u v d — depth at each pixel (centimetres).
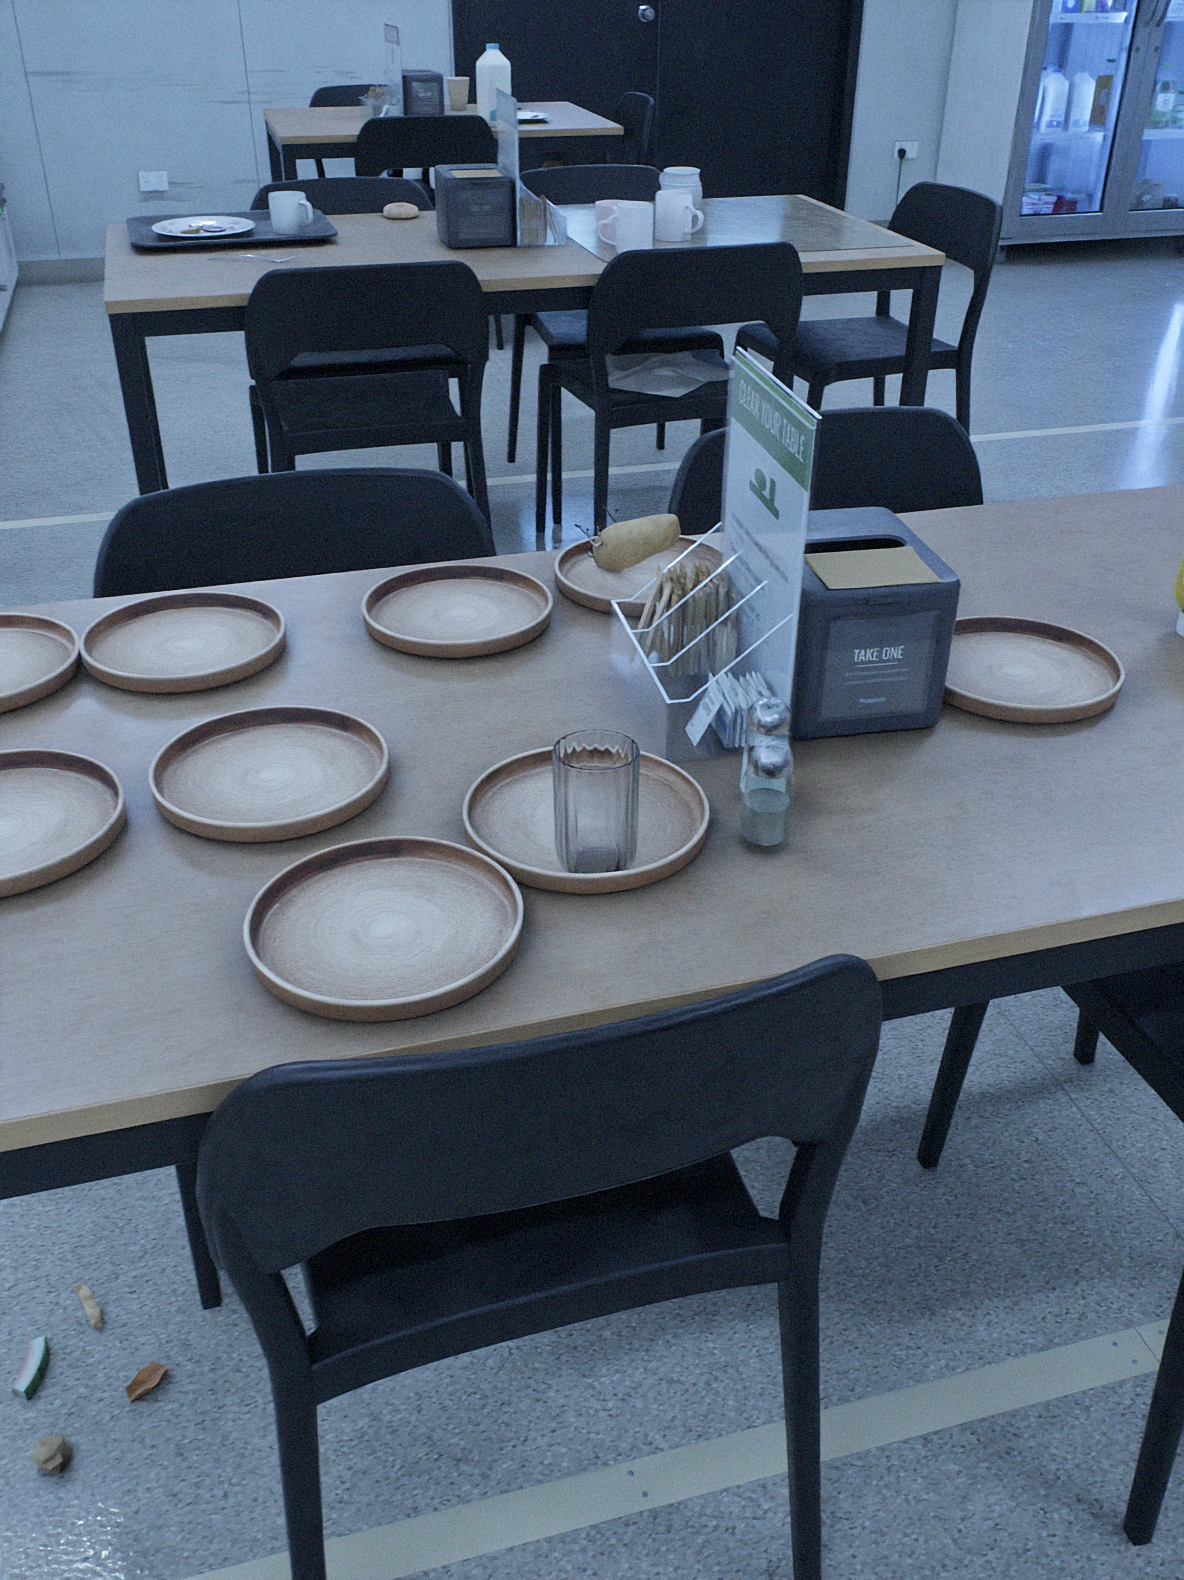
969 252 348.5
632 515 376.9
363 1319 107.5
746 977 98.9
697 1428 149.6
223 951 101.0
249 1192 90.1
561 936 102.7
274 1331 100.0
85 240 600.5
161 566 166.7
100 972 98.9
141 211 600.7
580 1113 88.9
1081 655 140.9
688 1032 87.2
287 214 315.3
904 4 643.2
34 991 97.1
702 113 650.3
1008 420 450.5
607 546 154.1
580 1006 96.1
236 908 105.3
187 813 112.4
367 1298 109.1
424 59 600.6
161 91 579.9
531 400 465.3
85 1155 90.9
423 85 500.1
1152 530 171.8
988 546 167.0
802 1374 120.7
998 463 414.9
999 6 613.2
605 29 620.7
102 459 412.3
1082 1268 167.7
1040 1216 174.3
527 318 385.5
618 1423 150.0
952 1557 138.0
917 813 117.1
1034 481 401.8
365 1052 92.2
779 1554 138.1
